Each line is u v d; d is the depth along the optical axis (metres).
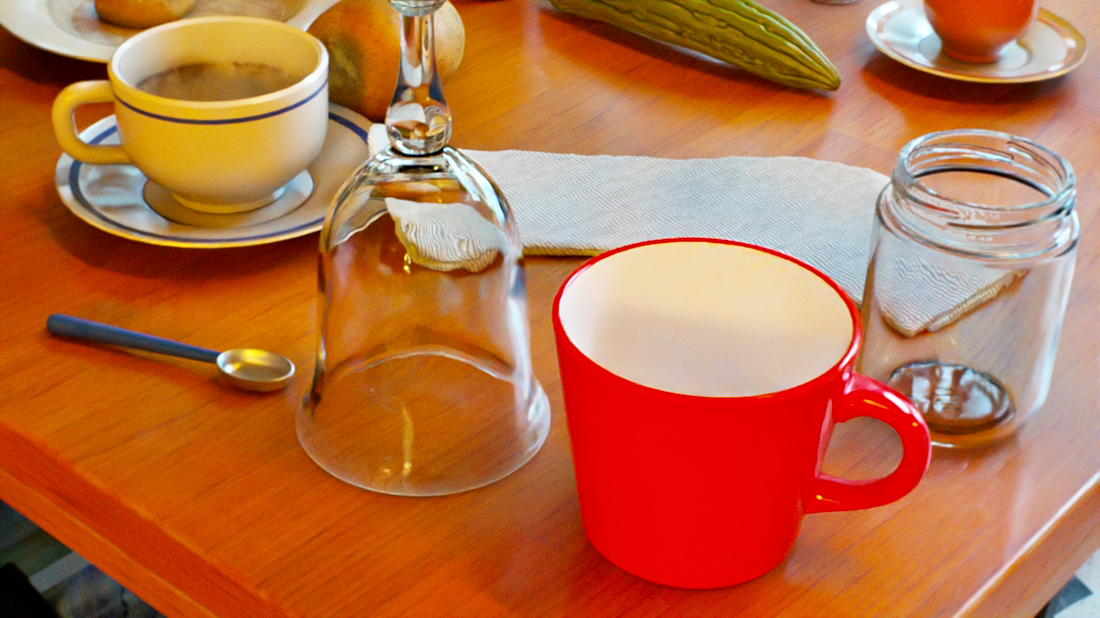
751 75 0.935
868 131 0.883
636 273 0.616
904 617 0.582
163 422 0.663
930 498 0.636
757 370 0.627
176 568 0.617
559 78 0.926
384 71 0.835
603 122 0.884
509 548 0.607
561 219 0.789
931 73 0.943
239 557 0.599
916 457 0.570
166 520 0.615
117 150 0.778
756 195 0.812
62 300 0.733
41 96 0.893
